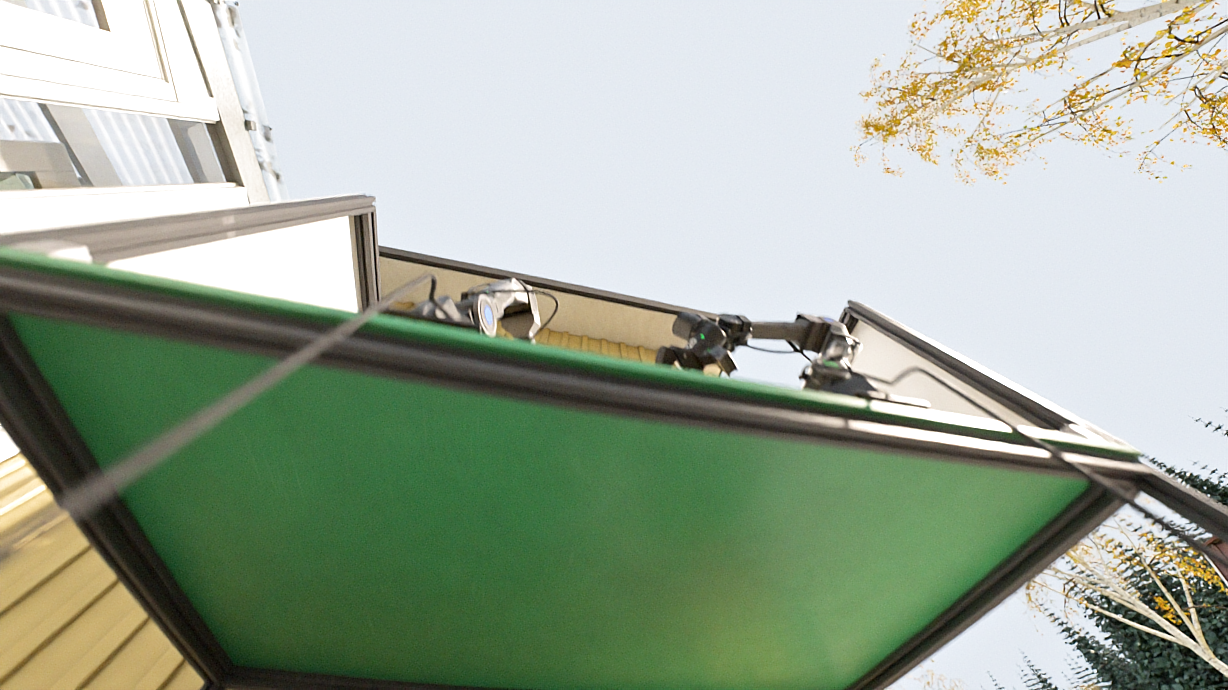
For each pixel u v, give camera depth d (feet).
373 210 2.905
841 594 1.951
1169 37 15.153
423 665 2.174
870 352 3.252
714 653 2.224
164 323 0.967
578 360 1.168
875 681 2.450
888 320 2.979
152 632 2.439
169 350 1.096
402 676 2.247
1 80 2.718
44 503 2.957
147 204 3.936
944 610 2.124
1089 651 153.679
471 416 1.257
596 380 1.158
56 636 2.282
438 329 1.133
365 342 1.027
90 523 1.321
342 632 1.957
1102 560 34.906
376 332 1.090
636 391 1.126
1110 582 33.036
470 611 1.871
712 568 1.754
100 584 2.556
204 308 0.995
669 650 2.173
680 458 1.387
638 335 9.034
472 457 1.347
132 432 1.245
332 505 1.453
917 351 2.660
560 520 1.532
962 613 2.041
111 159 5.274
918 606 2.079
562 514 1.514
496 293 1.984
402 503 1.456
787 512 1.575
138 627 2.422
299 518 1.487
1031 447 1.407
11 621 2.281
